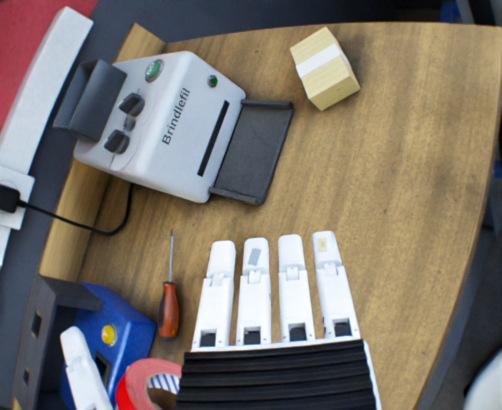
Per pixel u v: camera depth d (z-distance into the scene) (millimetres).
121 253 595
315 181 421
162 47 700
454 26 361
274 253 426
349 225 382
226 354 149
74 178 625
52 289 460
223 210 489
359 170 392
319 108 436
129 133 448
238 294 439
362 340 145
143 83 466
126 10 645
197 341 170
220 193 478
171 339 462
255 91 516
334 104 433
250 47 550
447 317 298
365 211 376
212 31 806
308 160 434
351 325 166
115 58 641
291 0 973
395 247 347
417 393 291
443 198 330
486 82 327
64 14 521
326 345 146
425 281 320
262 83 512
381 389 312
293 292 191
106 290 568
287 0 961
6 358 581
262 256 221
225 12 819
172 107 431
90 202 657
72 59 553
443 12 1141
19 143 518
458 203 320
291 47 457
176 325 469
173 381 403
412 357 305
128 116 462
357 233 375
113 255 607
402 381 303
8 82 518
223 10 814
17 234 580
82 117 465
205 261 483
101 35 623
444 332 299
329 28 469
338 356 140
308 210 416
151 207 579
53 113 592
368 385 125
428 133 355
